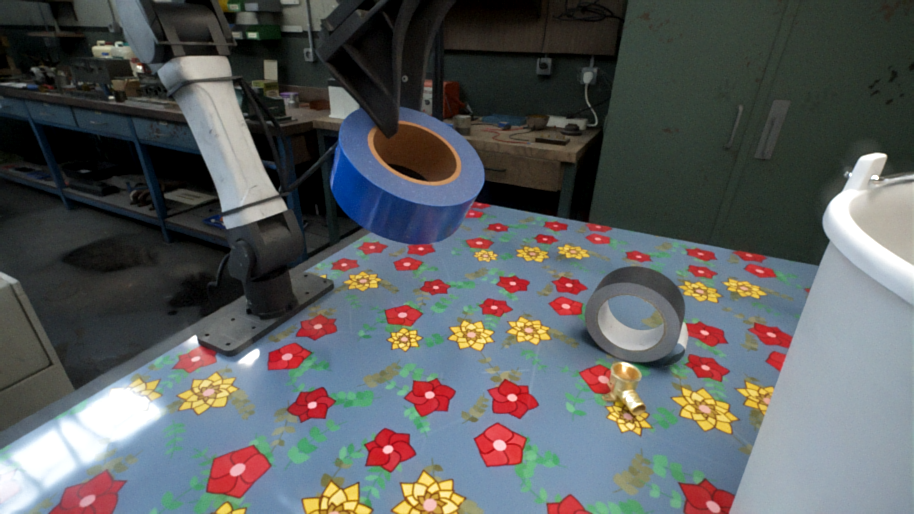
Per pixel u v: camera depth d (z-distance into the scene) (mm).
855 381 200
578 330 605
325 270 743
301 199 3058
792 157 1346
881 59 1173
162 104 2307
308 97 2634
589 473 404
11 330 1310
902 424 178
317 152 2215
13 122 4570
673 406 482
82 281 2392
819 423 223
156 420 448
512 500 379
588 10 1756
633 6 1375
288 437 433
